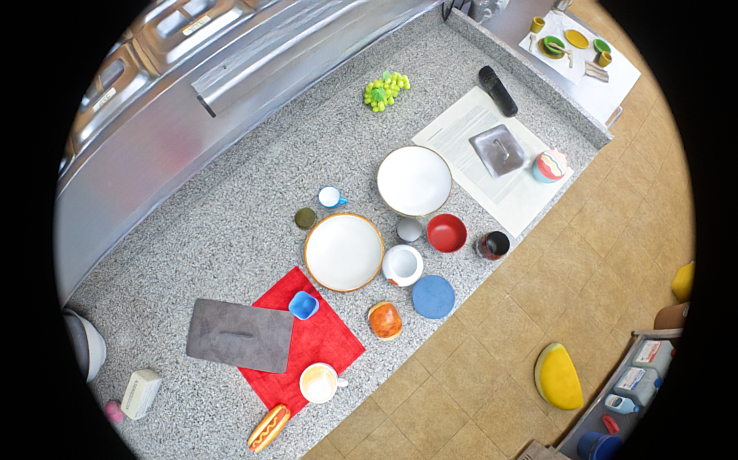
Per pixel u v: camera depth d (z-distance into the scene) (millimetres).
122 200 431
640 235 1768
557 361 1452
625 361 1452
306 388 719
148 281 847
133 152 388
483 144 958
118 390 757
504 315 1647
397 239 853
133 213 470
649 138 1975
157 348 795
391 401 1533
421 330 812
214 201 914
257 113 527
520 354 1589
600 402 1398
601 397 1405
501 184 925
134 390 696
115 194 412
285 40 424
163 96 363
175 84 363
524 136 973
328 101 1008
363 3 455
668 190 1859
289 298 834
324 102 1000
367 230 845
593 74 1050
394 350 798
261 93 491
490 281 1698
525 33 1109
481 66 1054
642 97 2087
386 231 886
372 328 785
